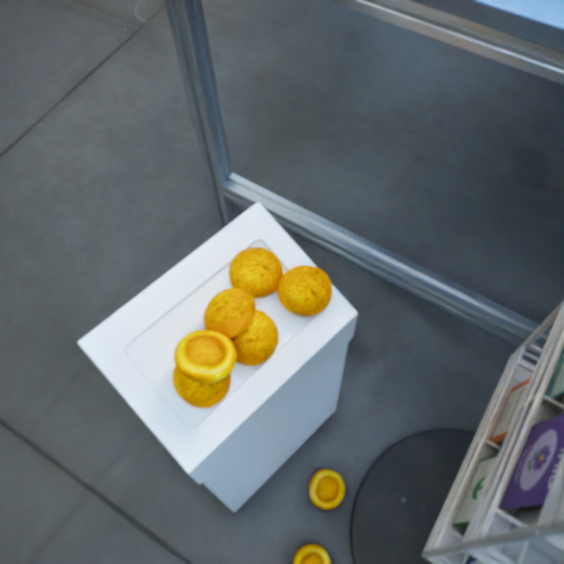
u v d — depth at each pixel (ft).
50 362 4.272
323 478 3.651
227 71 5.808
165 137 5.384
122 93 5.707
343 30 6.054
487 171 5.021
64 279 4.635
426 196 4.911
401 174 5.044
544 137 5.191
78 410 4.077
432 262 4.577
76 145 5.376
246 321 2.268
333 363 2.908
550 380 1.673
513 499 1.446
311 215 3.970
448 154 5.137
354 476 3.776
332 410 3.885
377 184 5.000
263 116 5.471
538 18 1.871
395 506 3.601
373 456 3.835
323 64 5.802
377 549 3.491
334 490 3.631
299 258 2.559
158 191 5.059
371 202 4.904
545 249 4.596
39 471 3.873
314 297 2.407
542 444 1.454
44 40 6.174
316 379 2.861
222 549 3.587
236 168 5.158
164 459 3.880
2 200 5.076
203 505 3.722
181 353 2.158
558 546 0.979
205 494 3.756
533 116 5.326
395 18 2.208
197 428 2.280
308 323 2.490
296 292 2.400
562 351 1.715
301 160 5.175
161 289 2.392
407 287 3.763
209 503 3.727
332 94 5.582
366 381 4.098
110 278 4.622
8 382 4.206
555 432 1.420
